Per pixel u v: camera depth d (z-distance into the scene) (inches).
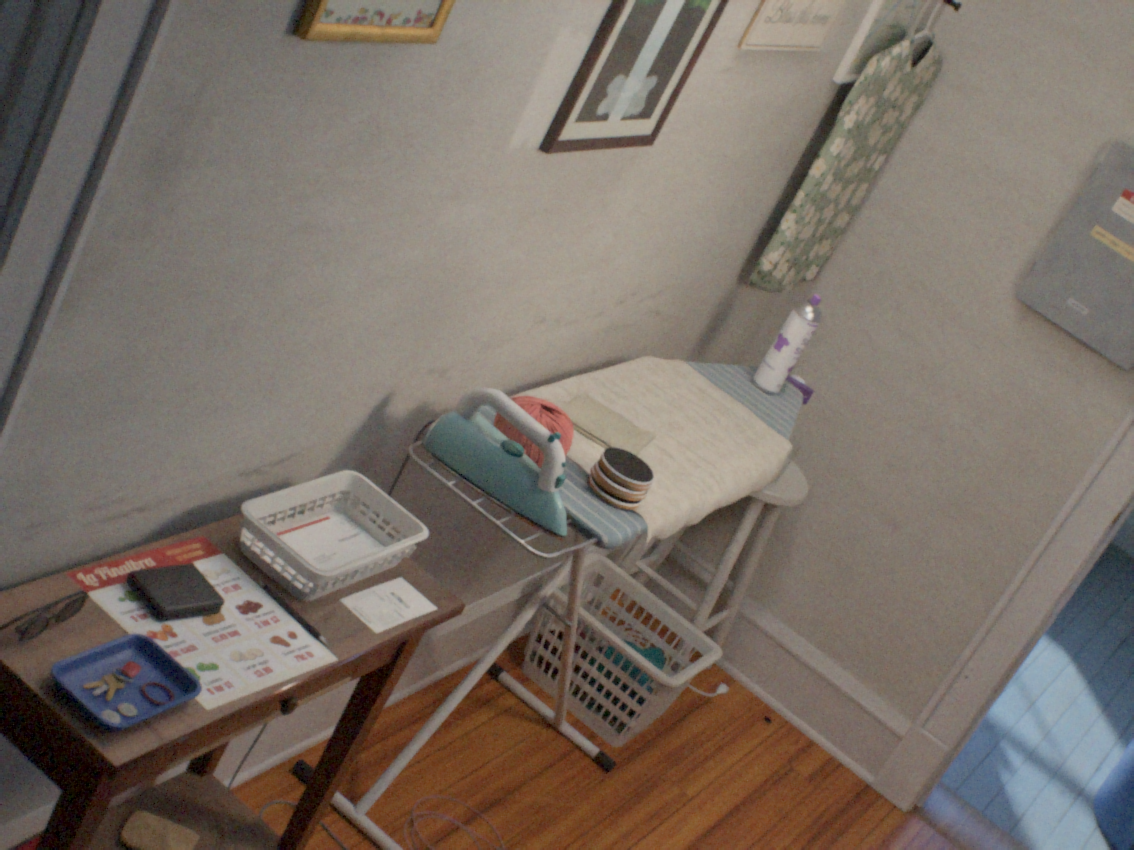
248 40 84.65
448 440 117.99
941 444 173.53
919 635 177.88
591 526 120.44
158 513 104.86
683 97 129.98
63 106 75.64
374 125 98.25
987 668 174.39
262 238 96.02
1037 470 169.54
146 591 98.36
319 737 146.85
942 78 167.56
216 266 94.07
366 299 109.60
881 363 175.01
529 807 153.06
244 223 93.75
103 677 91.74
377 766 148.17
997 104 165.58
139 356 93.34
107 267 86.47
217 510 110.54
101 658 92.74
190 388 99.33
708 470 136.19
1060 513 167.99
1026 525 170.93
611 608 173.39
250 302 98.96
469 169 110.20
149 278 89.84
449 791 149.83
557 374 143.02
